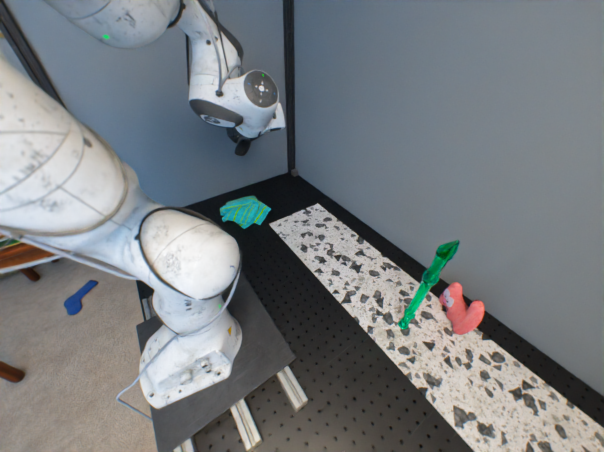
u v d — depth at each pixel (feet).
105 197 0.738
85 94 2.278
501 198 1.789
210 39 1.485
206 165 3.318
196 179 3.344
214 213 3.334
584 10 1.201
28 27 1.898
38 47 1.977
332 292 2.365
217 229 1.094
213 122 1.710
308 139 3.520
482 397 1.710
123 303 4.950
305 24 2.754
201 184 3.425
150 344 1.649
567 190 1.485
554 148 1.465
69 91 2.209
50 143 0.595
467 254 2.164
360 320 2.146
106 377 3.931
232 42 1.566
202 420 1.527
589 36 1.216
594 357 1.678
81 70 2.182
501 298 2.058
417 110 2.063
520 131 1.565
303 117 3.426
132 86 2.439
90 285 5.256
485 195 1.870
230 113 1.605
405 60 1.994
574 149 1.399
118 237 1.024
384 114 2.339
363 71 2.357
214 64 1.518
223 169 3.494
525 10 1.359
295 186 3.862
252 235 2.996
